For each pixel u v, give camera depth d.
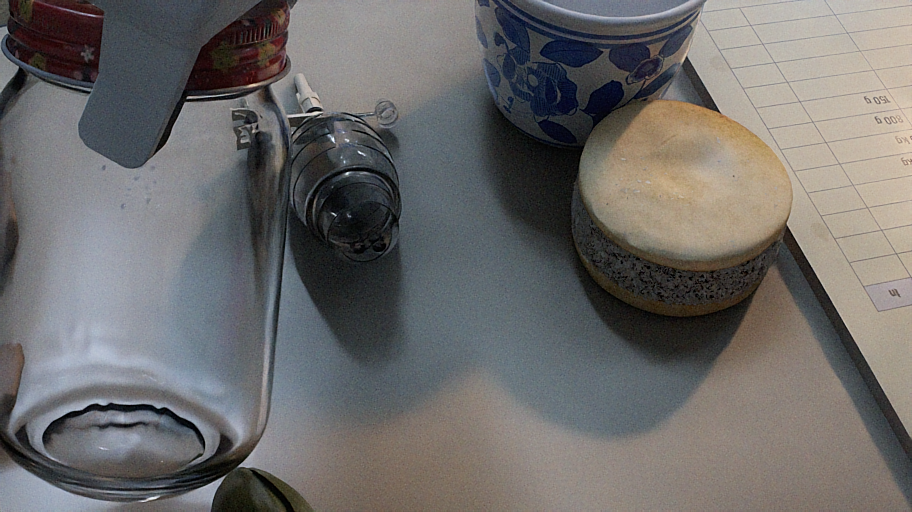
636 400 0.539
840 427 0.538
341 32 0.652
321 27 0.653
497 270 0.572
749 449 0.529
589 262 0.569
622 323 0.561
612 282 0.563
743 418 0.537
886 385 0.543
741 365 0.553
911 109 0.641
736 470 0.523
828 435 0.535
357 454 0.514
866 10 0.682
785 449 0.530
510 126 0.623
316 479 0.507
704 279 0.547
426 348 0.546
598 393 0.539
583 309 0.564
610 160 0.563
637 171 0.561
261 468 0.508
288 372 0.534
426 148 0.611
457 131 0.619
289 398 0.527
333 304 0.555
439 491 0.508
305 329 0.547
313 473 0.508
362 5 0.665
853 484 0.523
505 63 0.588
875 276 0.577
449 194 0.596
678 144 0.569
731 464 0.524
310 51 0.643
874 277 0.576
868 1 0.686
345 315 0.553
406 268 0.569
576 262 0.578
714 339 0.560
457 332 0.552
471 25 0.662
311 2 0.663
